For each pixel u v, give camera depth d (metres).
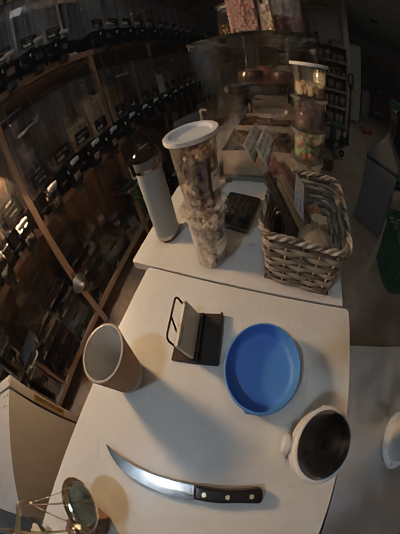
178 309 0.457
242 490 0.194
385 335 0.818
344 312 0.334
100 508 0.188
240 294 0.441
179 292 0.486
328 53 2.162
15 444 0.241
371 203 1.245
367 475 0.139
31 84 0.626
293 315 0.374
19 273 1.012
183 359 0.377
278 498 0.175
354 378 0.293
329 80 2.543
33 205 0.809
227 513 0.181
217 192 0.404
